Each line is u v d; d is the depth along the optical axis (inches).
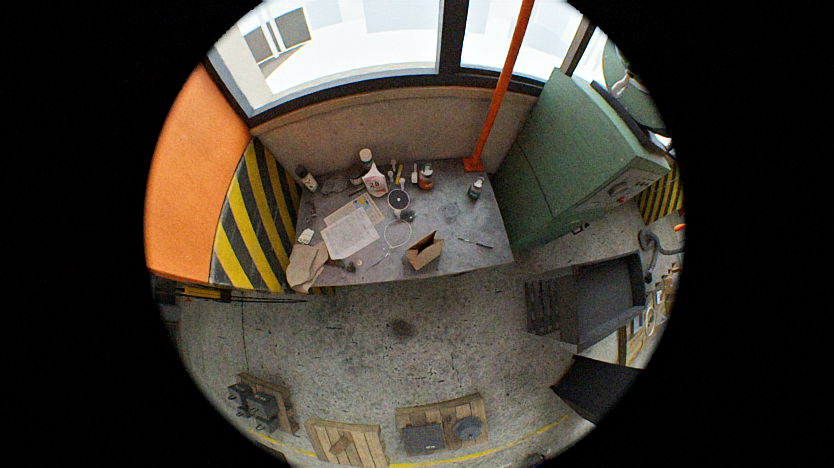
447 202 38.32
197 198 13.59
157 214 6.93
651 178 14.50
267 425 26.73
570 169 22.75
